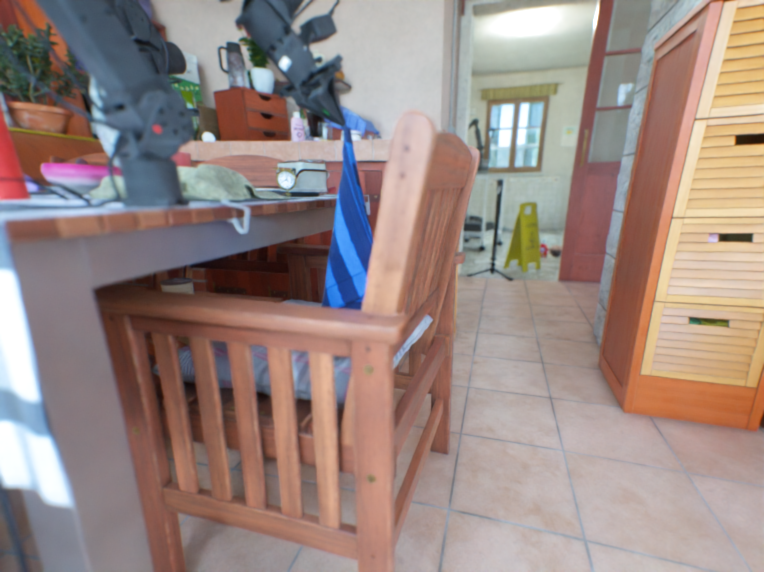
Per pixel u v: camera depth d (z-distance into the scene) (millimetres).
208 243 614
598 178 3071
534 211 3732
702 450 1263
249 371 633
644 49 1760
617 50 2832
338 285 773
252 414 656
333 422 611
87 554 477
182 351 805
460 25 3053
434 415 1081
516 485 1102
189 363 769
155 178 496
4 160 582
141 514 540
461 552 910
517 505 1037
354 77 2678
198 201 681
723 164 1182
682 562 905
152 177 494
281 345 593
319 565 883
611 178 3050
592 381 1672
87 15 431
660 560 906
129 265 492
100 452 477
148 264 517
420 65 2559
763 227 1204
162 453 760
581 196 3121
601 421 1397
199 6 2807
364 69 2649
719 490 1108
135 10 844
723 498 1082
